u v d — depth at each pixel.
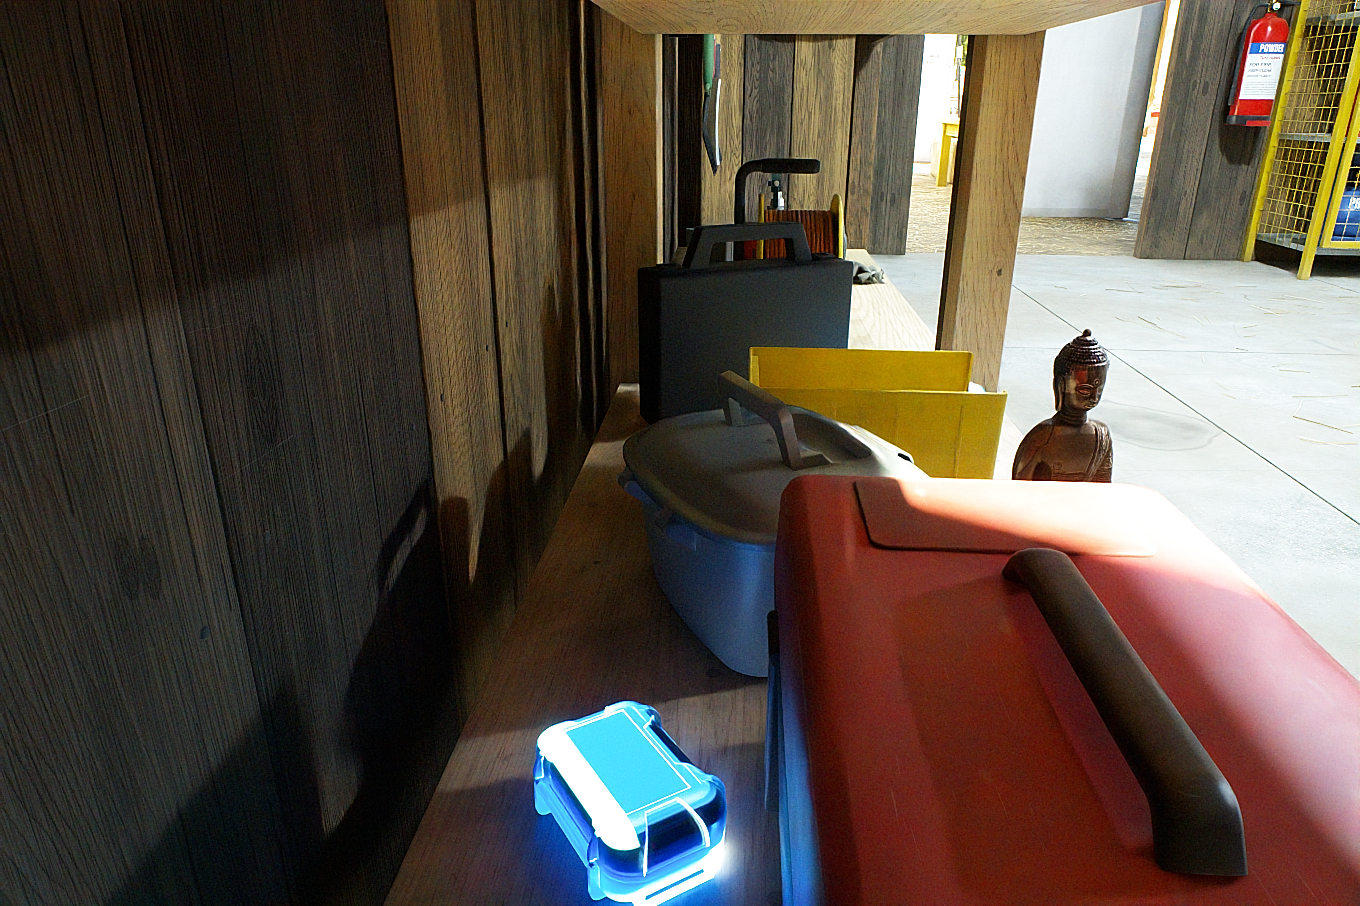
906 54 3.657
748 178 3.871
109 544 0.318
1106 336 2.575
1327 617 1.163
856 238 2.745
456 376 0.705
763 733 0.565
